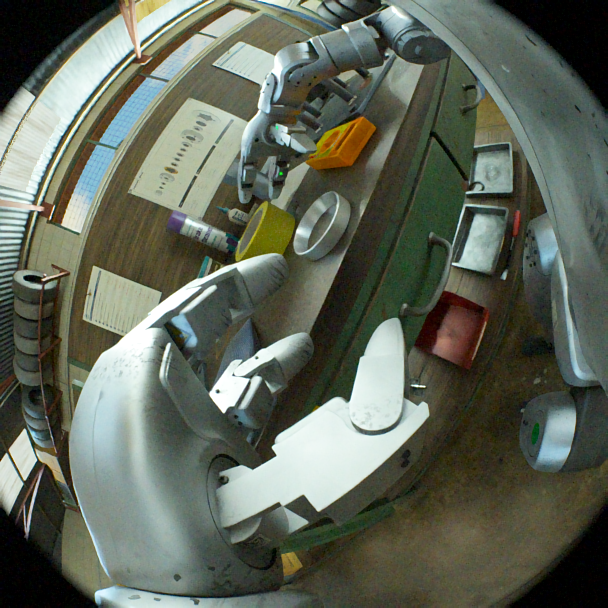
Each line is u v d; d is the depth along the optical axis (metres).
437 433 0.638
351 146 0.225
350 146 0.224
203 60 0.465
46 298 1.318
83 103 0.916
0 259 0.768
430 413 0.694
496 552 0.253
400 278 0.271
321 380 0.269
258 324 0.310
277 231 0.305
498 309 0.597
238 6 1.144
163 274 0.701
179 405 0.050
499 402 0.595
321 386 0.272
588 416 0.068
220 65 0.503
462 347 0.679
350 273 0.209
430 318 0.831
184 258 0.721
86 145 1.400
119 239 0.594
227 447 0.062
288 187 0.440
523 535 0.218
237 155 0.688
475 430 0.632
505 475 0.440
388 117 0.204
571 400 0.102
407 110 0.179
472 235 0.743
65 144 1.068
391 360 0.067
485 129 0.833
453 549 0.403
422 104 0.190
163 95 1.544
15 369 1.007
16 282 0.930
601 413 0.055
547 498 0.240
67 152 1.194
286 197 0.421
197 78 0.498
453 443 0.683
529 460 0.128
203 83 0.519
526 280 0.241
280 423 0.223
